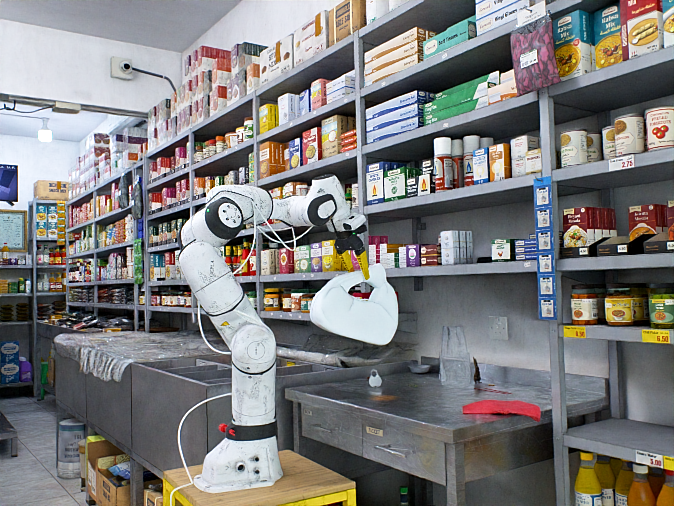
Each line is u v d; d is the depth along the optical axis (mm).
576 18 1791
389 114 2488
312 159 2954
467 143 2239
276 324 3868
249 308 1650
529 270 1913
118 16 4477
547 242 1828
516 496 2347
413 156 2687
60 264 7716
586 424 1917
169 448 2534
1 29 4465
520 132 2297
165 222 5103
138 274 5041
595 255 1776
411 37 2399
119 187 5275
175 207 4423
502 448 1829
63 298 8034
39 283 7564
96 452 3436
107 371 3146
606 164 1705
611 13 1759
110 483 3007
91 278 6500
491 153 2053
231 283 1599
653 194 1922
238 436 1572
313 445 2454
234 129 4128
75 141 8206
